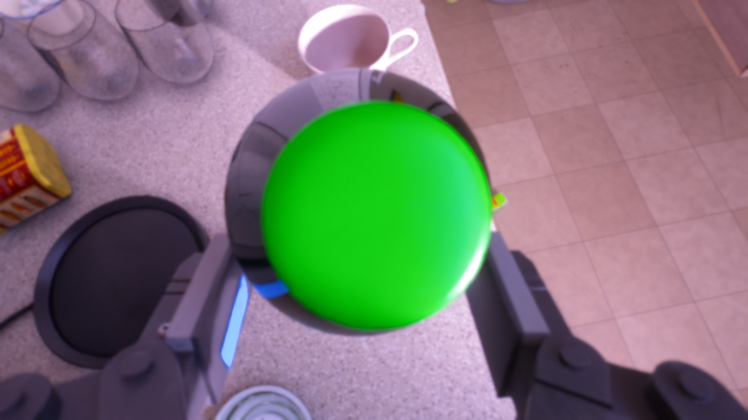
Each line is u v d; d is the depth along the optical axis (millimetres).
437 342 404
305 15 582
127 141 519
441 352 400
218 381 91
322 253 51
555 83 1605
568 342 79
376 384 393
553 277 1320
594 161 1467
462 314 413
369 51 519
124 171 502
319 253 51
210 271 96
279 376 401
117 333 411
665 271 1306
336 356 405
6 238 477
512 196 1435
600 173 1448
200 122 523
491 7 1776
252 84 541
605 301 1282
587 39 1677
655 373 73
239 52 564
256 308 428
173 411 66
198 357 83
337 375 398
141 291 426
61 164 512
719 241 1331
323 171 50
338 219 51
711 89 1551
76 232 455
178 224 453
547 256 1347
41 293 428
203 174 493
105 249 447
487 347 101
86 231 458
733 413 67
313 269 51
